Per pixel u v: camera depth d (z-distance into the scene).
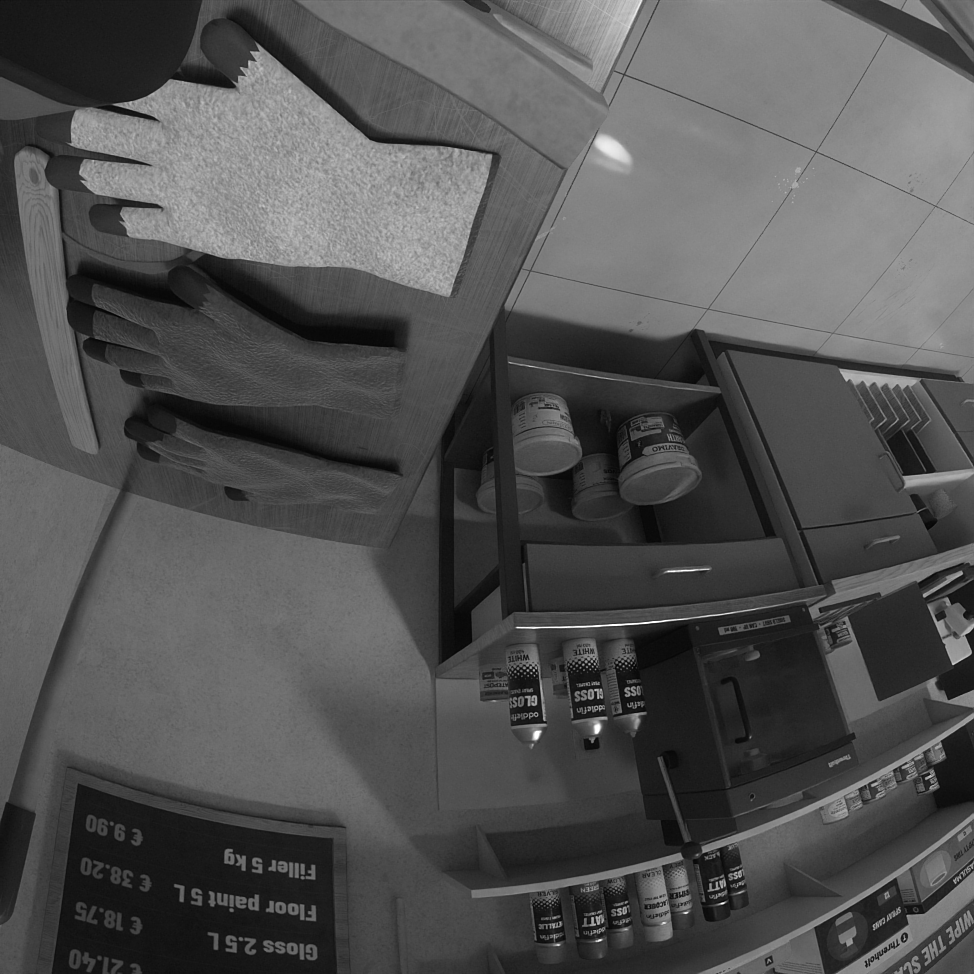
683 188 1.373
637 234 1.442
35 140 0.229
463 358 0.350
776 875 0.668
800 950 0.404
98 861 0.327
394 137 0.256
